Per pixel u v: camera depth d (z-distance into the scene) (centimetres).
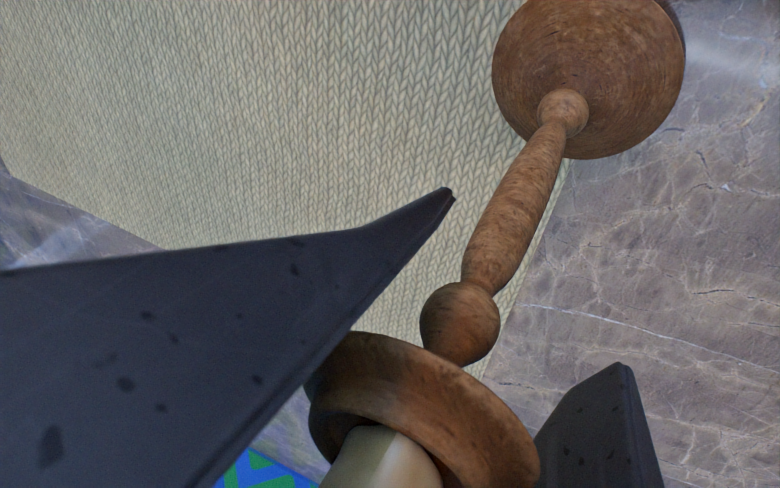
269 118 24.5
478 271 10.2
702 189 18.0
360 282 5.3
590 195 20.1
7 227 49.3
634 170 18.7
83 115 31.2
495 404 6.7
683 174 18.0
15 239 50.4
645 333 23.1
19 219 46.8
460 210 22.8
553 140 13.4
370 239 5.9
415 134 21.4
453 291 9.4
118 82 27.8
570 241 21.8
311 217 27.7
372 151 23.0
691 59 15.7
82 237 43.2
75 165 35.4
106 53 26.8
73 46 27.6
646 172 18.5
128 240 39.8
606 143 17.2
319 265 5.1
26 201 43.7
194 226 33.5
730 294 20.0
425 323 9.3
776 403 22.3
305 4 19.9
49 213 43.2
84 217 40.7
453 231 23.8
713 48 15.3
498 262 10.3
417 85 19.9
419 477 7.1
